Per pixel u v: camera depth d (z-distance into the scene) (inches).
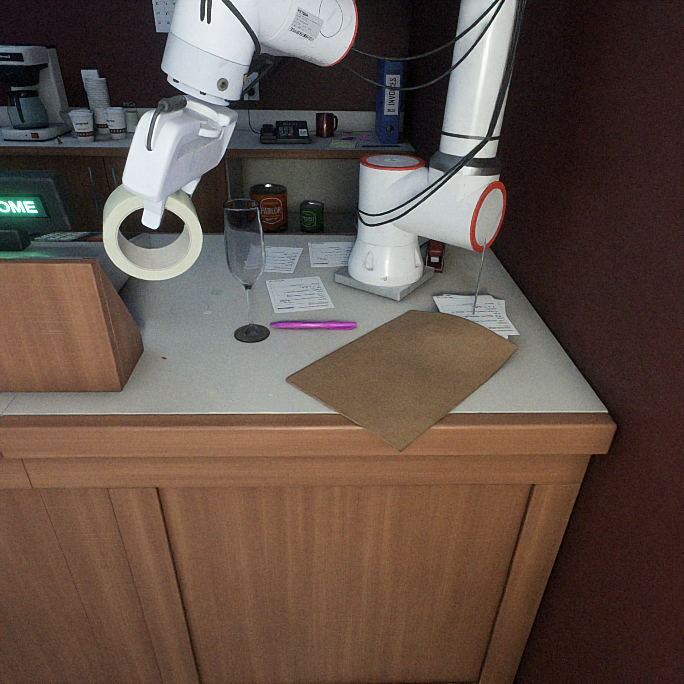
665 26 23.84
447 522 33.37
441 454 28.06
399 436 26.27
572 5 32.73
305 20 20.83
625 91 26.99
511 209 43.33
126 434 26.77
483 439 27.59
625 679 26.98
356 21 22.86
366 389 29.47
